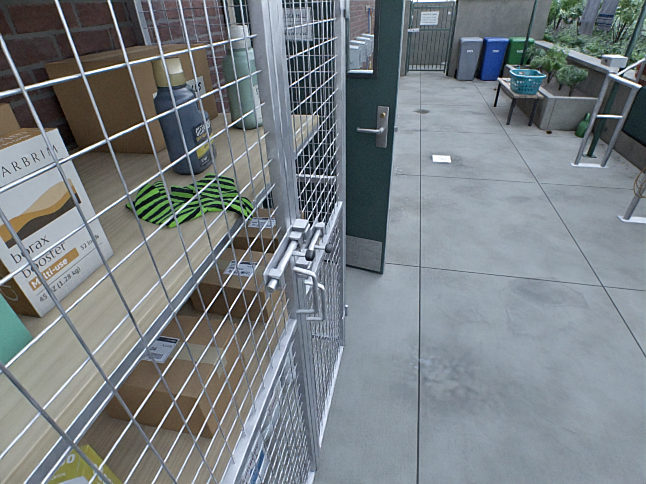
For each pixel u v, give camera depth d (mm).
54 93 994
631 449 1453
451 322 2089
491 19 7848
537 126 5120
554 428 1546
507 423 1576
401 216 3129
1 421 342
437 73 9108
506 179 3687
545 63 5839
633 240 2704
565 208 3148
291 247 721
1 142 417
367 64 7144
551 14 8233
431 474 1418
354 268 2546
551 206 3186
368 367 1854
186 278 546
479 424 1579
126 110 914
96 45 1107
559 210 3122
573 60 5588
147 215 673
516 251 2643
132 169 889
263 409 696
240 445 632
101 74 871
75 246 504
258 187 786
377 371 1832
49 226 461
